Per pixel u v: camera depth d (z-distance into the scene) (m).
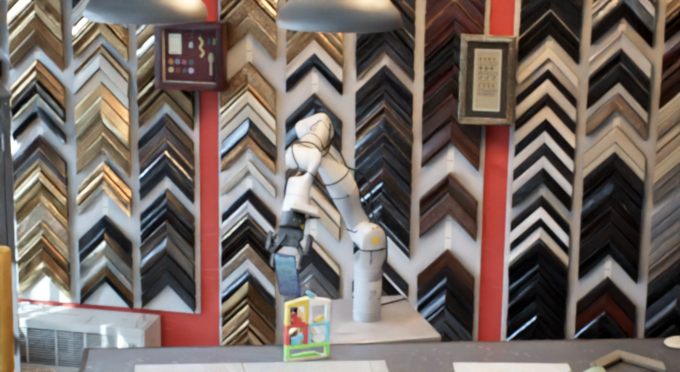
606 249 5.277
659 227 5.213
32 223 5.749
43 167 5.686
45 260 5.772
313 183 5.465
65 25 5.554
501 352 4.392
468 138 5.301
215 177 5.575
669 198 5.206
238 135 5.483
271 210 5.543
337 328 4.663
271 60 5.409
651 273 5.261
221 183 5.562
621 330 5.326
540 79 5.191
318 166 4.225
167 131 5.539
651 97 5.139
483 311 5.464
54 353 5.768
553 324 5.383
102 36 5.531
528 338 5.416
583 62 5.163
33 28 5.561
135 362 4.258
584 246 5.289
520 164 5.274
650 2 5.041
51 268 5.774
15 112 5.661
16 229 5.769
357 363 4.274
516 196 5.301
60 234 5.732
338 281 5.527
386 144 5.368
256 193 5.541
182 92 5.475
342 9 3.318
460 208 5.355
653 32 5.087
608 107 5.158
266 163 5.481
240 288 5.626
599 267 5.318
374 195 5.417
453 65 5.241
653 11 5.051
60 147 5.673
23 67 5.631
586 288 5.346
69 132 5.651
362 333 4.618
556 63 5.166
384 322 4.729
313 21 3.316
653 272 5.259
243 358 4.306
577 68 5.172
